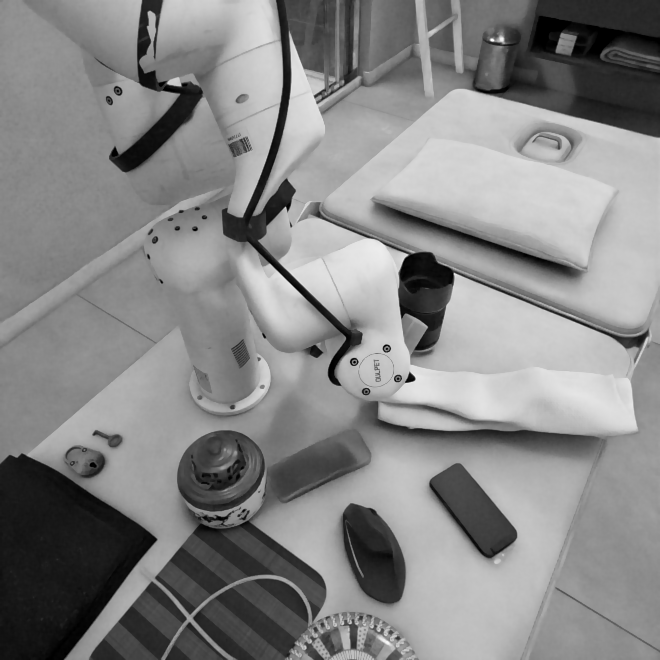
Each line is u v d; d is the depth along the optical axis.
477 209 0.995
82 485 0.702
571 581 1.192
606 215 1.085
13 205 1.535
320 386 0.805
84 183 1.701
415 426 0.714
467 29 2.945
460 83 2.962
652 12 2.084
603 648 1.103
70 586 0.597
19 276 1.646
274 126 0.403
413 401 0.704
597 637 1.117
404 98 2.846
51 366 1.635
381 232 1.087
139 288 1.867
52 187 1.613
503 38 2.666
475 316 0.900
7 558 0.621
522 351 0.845
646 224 1.068
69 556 0.620
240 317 0.670
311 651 0.503
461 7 2.891
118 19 0.337
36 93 1.456
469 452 0.726
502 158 1.102
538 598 0.612
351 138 2.563
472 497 0.672
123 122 0.500
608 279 0.958
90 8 0.344
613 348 0.856
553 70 2.825
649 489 1.336
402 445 0.735
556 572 0.645
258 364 0.795
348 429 0.753
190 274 0.573
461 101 1.449
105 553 0.621
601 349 0.852
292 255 1.019
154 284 1.880
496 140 1.298
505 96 2.844
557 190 1.016
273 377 0.818
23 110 1.446
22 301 1.692
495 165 1.077
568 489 0.696
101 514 0.659
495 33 2.689
